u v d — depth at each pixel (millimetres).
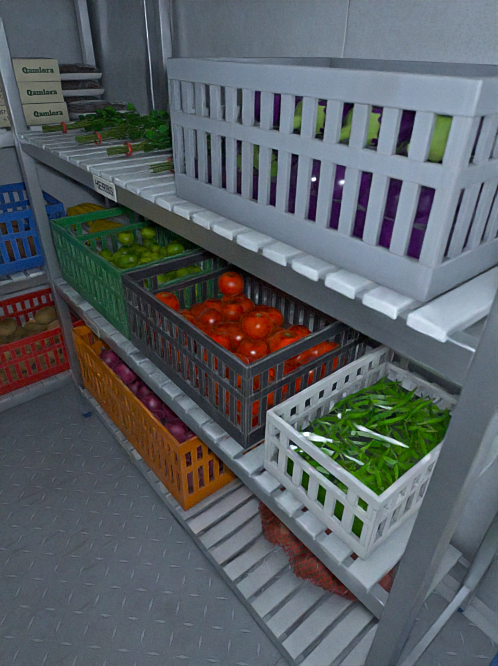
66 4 1456
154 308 835
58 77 1135
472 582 971
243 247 523
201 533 1036
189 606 1038
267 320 847
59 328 1441
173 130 593
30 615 1016
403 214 375
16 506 1251
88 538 1175
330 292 438
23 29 1413
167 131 865
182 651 961
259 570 960
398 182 393
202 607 1037
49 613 1020
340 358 820
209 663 944
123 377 1276
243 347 876
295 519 645
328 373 815
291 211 495
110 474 1348
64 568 1107
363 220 425
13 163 1553
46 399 1624
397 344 396
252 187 517
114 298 1067
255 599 910
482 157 344
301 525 633
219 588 1074
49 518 1222
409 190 363
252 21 974
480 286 419
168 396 865
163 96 1253
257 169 551
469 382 349
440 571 965
